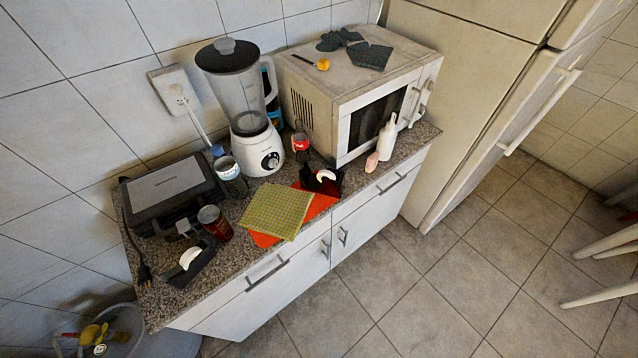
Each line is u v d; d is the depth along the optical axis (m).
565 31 0.604
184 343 0.993
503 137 0.941
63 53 0.525
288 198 0.744
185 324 0.664
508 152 0.900
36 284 0.823
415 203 1.451
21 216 0.669
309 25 0.852
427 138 0.921
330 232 0.931
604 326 1.267
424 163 1.229
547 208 1.719
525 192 1.805
